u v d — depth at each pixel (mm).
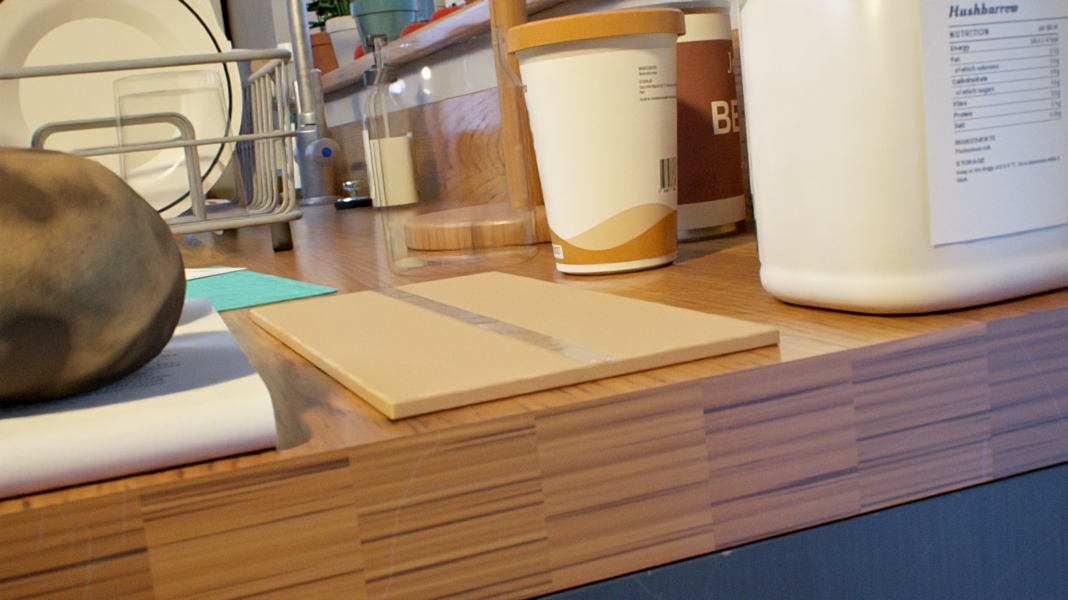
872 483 275
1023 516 293
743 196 559
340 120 1694
